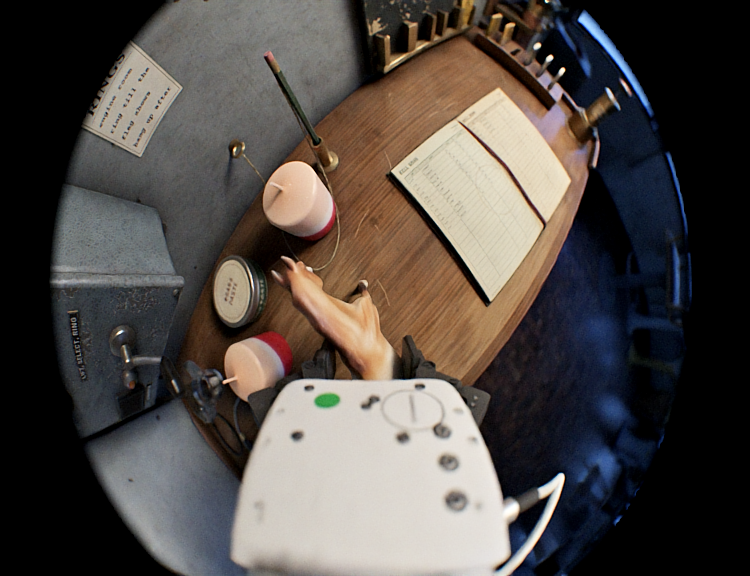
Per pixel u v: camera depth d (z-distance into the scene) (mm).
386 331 279
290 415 78
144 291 93
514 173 249
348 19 148
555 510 947
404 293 276
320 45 166
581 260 1015
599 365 971
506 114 244
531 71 204
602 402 940
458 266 268
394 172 266
